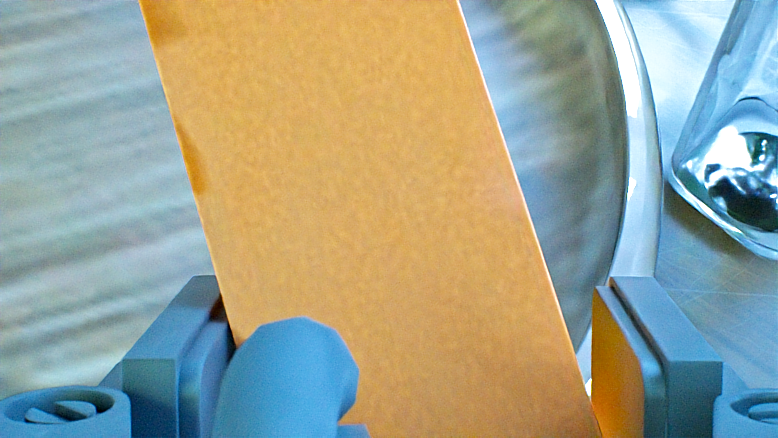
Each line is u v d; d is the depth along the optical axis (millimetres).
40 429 107
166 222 338
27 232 335
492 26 375
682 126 419
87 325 322
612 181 335
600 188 338
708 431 119
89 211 338
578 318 317
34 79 360
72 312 323
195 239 335
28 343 318
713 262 393
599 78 353
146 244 334
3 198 340
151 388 119
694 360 118
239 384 74
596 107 351
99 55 365
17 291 326
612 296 149
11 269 329
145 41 368
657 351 124
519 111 360
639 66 341
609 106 347
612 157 339
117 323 322
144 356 120
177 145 350
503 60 369
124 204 340
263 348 76
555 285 328
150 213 339
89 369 315
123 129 352
